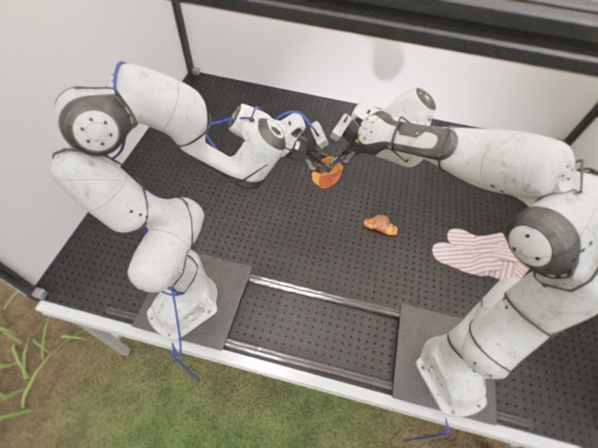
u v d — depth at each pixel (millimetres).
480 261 1288
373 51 1552
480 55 223
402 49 1516
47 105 1071
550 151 549
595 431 1025
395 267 1285
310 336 1134
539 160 553
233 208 1393
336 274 1258
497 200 1481
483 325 753
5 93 938
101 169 696
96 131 603
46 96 1061
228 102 1738
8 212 1026
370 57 1577
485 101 1614
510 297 702
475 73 1523
